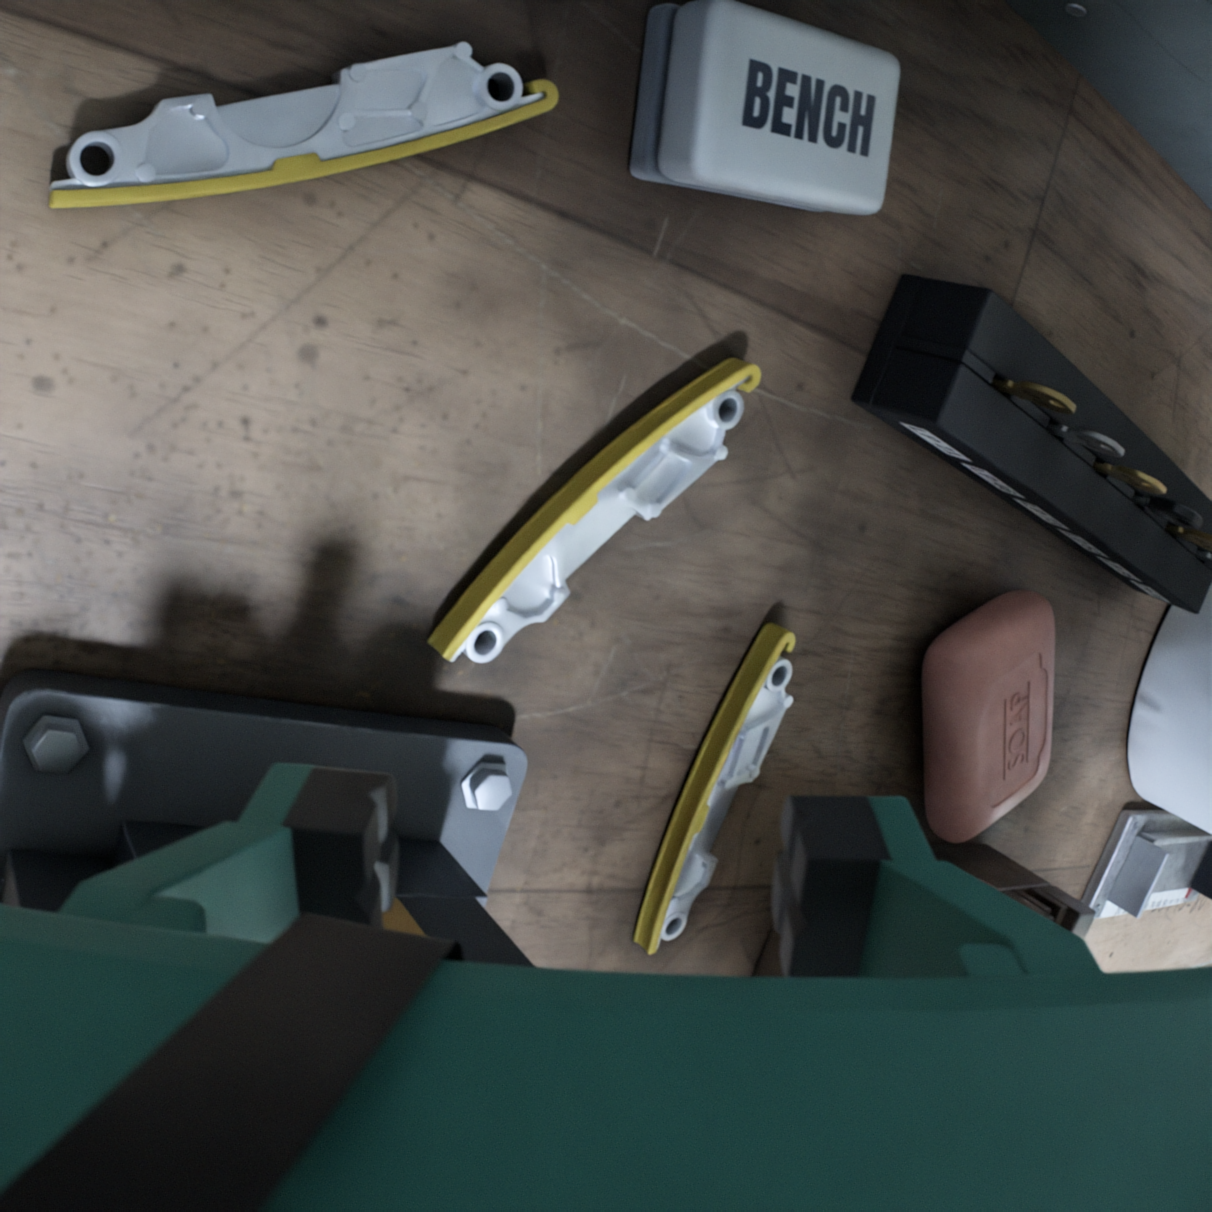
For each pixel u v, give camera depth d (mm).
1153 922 628
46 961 74
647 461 286
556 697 302
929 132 312
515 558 272
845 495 340
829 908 116
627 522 297
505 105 230
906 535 363
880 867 113
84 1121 53
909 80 302
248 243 219
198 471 229
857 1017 75
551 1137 64
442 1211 57
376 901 121
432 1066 69
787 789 371
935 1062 71
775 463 320
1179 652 479
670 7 243
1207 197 402
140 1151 52
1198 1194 58
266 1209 56
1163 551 401
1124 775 524
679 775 339
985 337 300
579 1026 74
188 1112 56
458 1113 65
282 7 205
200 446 227
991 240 342
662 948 363
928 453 356
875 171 266
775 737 358
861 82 255
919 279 318
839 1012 76
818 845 116
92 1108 55
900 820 121
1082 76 344
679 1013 76
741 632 334
